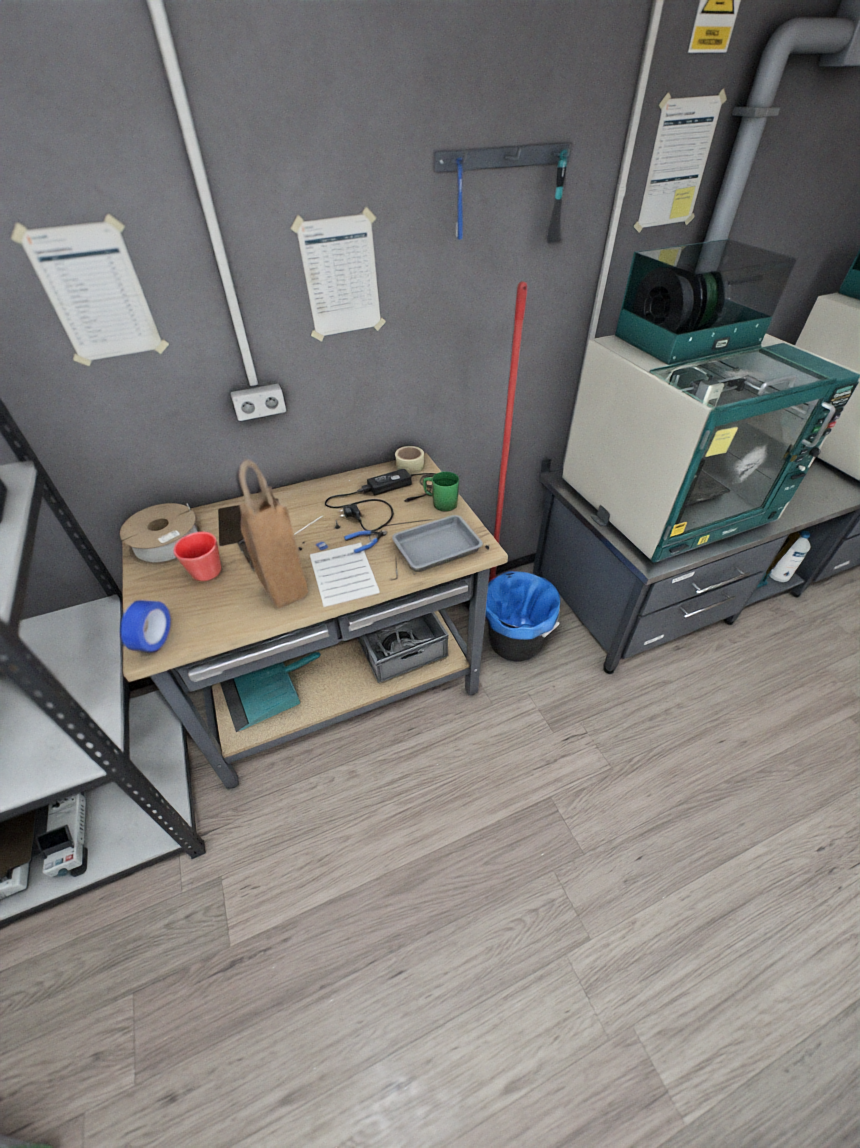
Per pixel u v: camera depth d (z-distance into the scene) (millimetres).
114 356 1294
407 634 1934
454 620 2276
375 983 1383
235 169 1156
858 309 1867
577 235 1566
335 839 1640
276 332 1407
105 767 1173
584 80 1313
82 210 1100
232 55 1042
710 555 1752
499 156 1343
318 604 1337
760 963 1408
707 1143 1175
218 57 1036
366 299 1443
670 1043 1295
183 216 1173
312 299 1388
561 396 1943
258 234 1250
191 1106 1223
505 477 1900
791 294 2075
